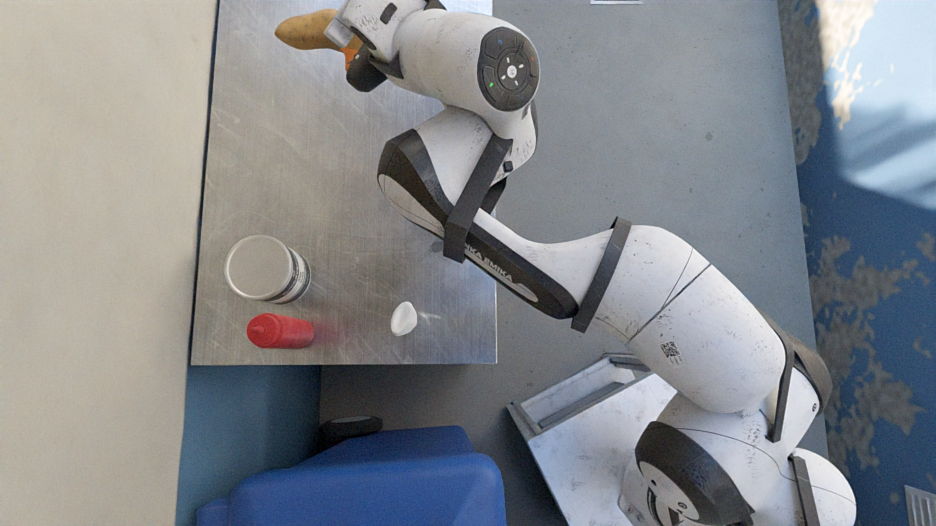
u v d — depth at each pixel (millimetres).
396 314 805
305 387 1595
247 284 834
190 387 947
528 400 1615
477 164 509
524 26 1975
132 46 791
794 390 485
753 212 1856
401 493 872
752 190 1870
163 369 865
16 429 586
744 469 463
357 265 954
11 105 583
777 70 1946
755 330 431
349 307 941
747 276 1819
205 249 958
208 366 1011
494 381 1760
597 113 1918
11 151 582
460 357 927
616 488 1050
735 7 1988
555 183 1874
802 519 480
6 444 574
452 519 858
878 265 1502
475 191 498
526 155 560
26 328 600
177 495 903
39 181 620
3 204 572
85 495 690
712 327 428
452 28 467
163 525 862
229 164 985
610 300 458
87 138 698
